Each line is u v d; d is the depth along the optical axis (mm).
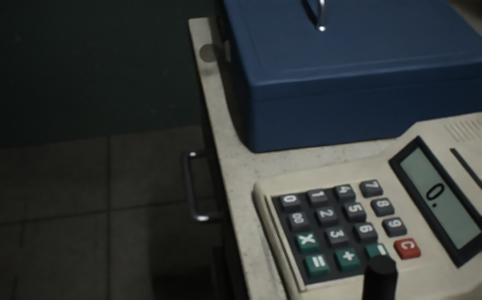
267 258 522
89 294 1696
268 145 627
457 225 485
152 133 2274
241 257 527
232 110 698
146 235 1865
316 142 633
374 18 682
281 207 531
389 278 326
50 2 1965
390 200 535
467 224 479
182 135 2257
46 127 2219
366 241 497
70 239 1863
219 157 635
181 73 2177
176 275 1737
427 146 544
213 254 1111
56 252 1824
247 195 585
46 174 2110
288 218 514
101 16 2016
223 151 640
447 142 545
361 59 613
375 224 514
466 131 556
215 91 731
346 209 520
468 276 460
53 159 2174
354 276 471
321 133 628
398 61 607
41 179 2090
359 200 537
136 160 2152
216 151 645
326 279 470
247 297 506
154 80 2177
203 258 1784
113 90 2175
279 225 515
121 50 2094
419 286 461
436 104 626
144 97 2209
